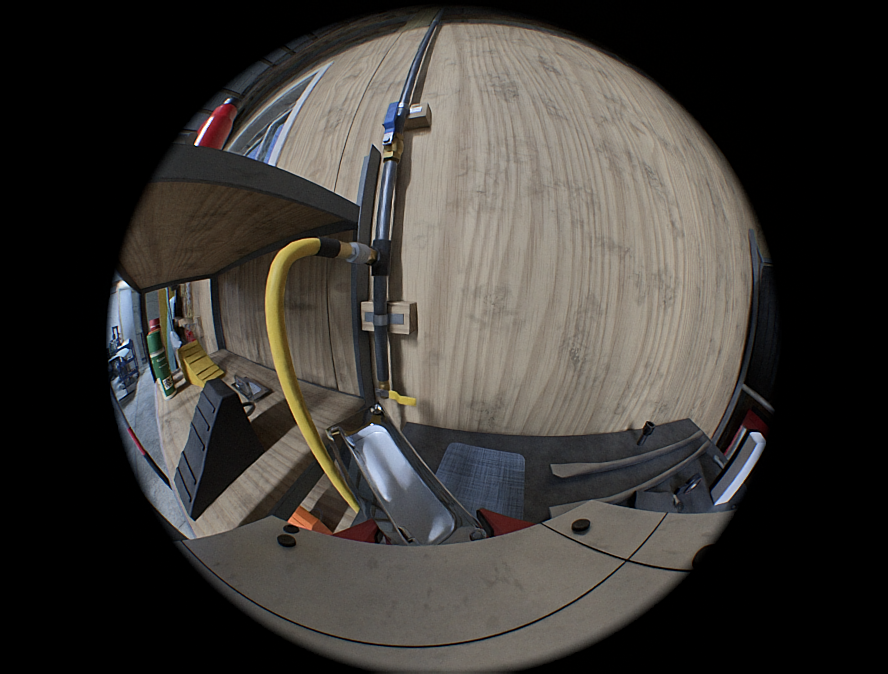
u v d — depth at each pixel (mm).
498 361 335
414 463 127
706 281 162
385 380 319
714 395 207
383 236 251
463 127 216
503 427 373
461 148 234
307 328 391
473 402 367
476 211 270
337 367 403
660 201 161
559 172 217
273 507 115
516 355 327
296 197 136
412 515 103
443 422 393
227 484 98
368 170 238
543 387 334
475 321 323
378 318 285
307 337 398
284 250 105
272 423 256
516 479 251
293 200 135
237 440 143
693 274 179
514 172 236
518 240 273
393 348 363
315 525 263
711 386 210
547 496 211
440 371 360
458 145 233
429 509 107
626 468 212
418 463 127
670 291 219
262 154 359
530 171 229
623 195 195
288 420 278
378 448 146
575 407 333
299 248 116
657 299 235
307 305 374
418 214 286
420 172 261
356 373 397
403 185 273
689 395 252
